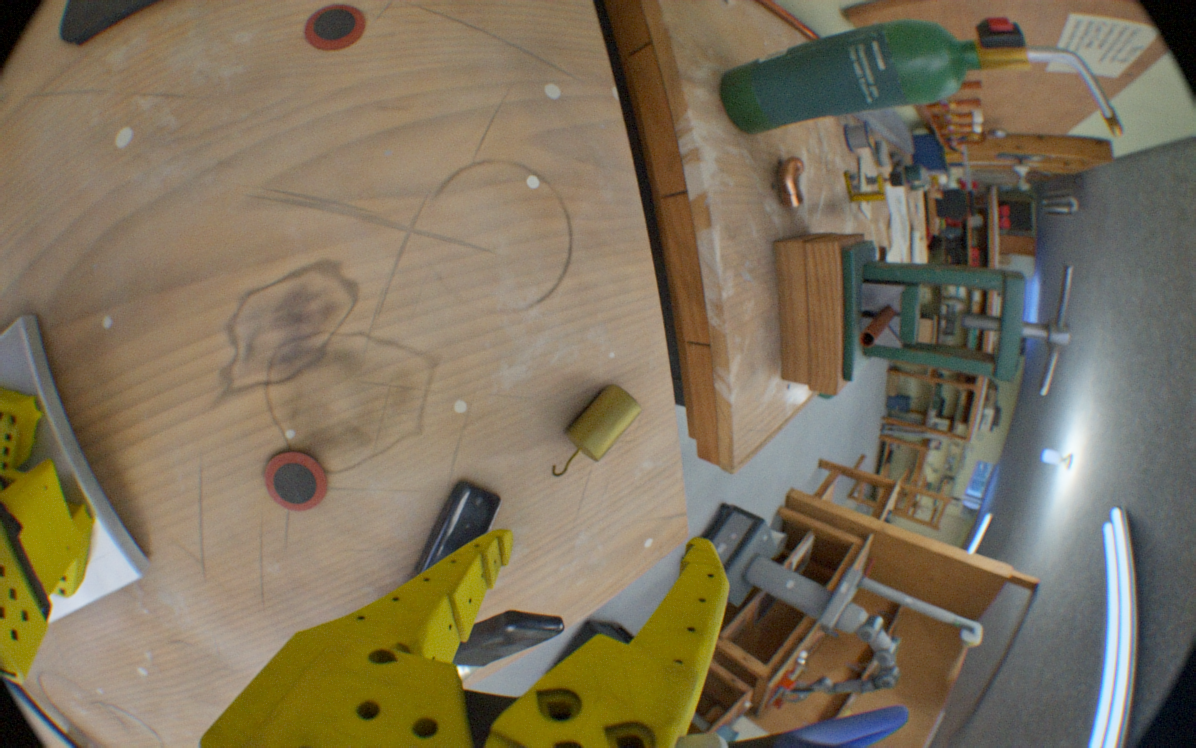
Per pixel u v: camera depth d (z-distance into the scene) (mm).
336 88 118
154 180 77
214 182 97
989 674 998
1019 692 563
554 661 1526
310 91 111
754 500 2344
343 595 158
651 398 266
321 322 140
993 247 2650
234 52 81
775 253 371
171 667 85
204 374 110
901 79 162
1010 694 628
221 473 118
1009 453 2975
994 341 3043
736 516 1951
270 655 130
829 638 1936
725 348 347
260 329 124
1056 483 1246
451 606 73
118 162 60
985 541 2816
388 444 167
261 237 117
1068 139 480
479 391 191
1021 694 535
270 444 132
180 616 97
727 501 2113
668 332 481
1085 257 1023
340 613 158
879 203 647
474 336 185
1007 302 207
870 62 170
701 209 307
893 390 4534
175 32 53
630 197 226
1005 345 219
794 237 390
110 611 64
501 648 125
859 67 179
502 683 1363
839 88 204
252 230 114
